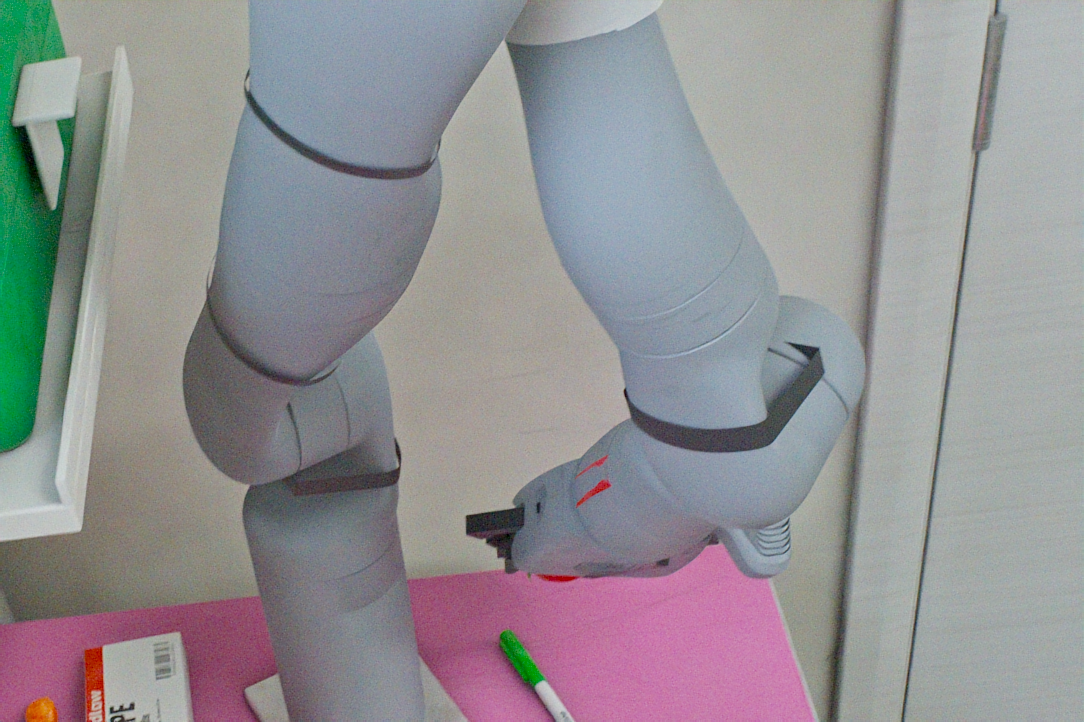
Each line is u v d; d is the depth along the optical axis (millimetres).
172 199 1073
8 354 615
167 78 1017
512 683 1113
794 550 1263
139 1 984
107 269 736
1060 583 1282
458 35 509
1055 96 1011
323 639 996
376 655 1012
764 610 1121
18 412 627
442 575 1203
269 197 650
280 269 690
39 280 685
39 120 672
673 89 597
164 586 1306
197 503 1247
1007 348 1136
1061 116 1020
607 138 601
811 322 710
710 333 647
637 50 586
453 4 496
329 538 948
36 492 618
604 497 854
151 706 1119
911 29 968
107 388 1177
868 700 1352
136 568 1294
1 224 631
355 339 755
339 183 614
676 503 792
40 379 661
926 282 1084
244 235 693
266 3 538
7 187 650
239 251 708
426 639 1157
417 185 618
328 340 745
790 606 1303
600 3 576
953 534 1251
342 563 956
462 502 1240
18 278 647
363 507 944
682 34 989
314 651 1006
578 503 891
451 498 1238
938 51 977
